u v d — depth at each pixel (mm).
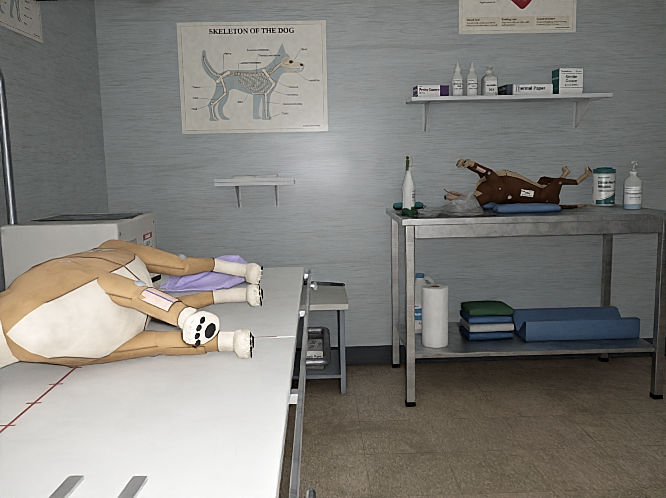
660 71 3273
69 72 2817
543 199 2955
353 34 3207
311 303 2947
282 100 3238
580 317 3161
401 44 3220
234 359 1015
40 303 877
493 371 3280
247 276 1389
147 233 2508
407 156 2948
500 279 3402
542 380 3134
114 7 3159
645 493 2071
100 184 3183
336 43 3211
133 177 3276
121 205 3294
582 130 3304
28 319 864
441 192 3329
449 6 3201
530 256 3389
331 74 3231
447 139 3292
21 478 642
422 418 2706
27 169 2388
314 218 3330
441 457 2350
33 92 2454
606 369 3275
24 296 887
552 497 2058
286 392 866
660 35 3248
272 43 3199
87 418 791
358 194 3319
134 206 3297
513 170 3323
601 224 2750
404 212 2846
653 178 3349
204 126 3246
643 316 3451
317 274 3372
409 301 2771
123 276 982
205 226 3321
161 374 950
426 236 2737
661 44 3255
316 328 1239
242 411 803
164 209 3303
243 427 754
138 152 3259
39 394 878
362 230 3346
